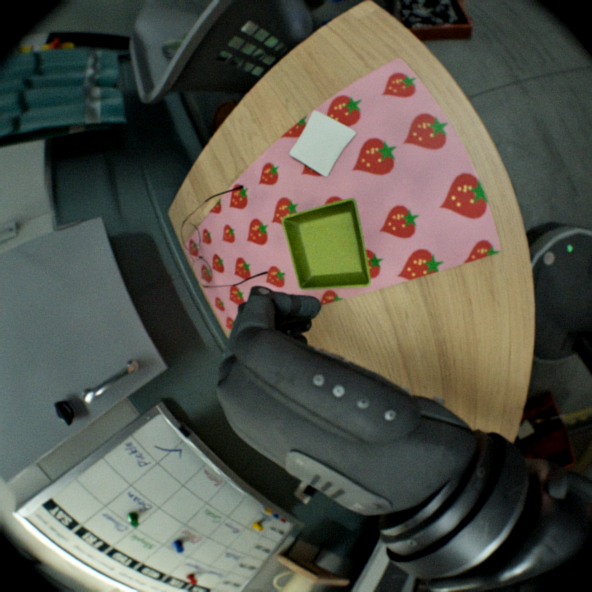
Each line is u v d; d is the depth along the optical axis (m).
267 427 0.061
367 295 0.221
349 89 0.133
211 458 0.262
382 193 0.168
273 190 0.226
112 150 0.282
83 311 0.185
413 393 0.236
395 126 0.132
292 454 0.056
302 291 0.266
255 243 0.276
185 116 0.456
